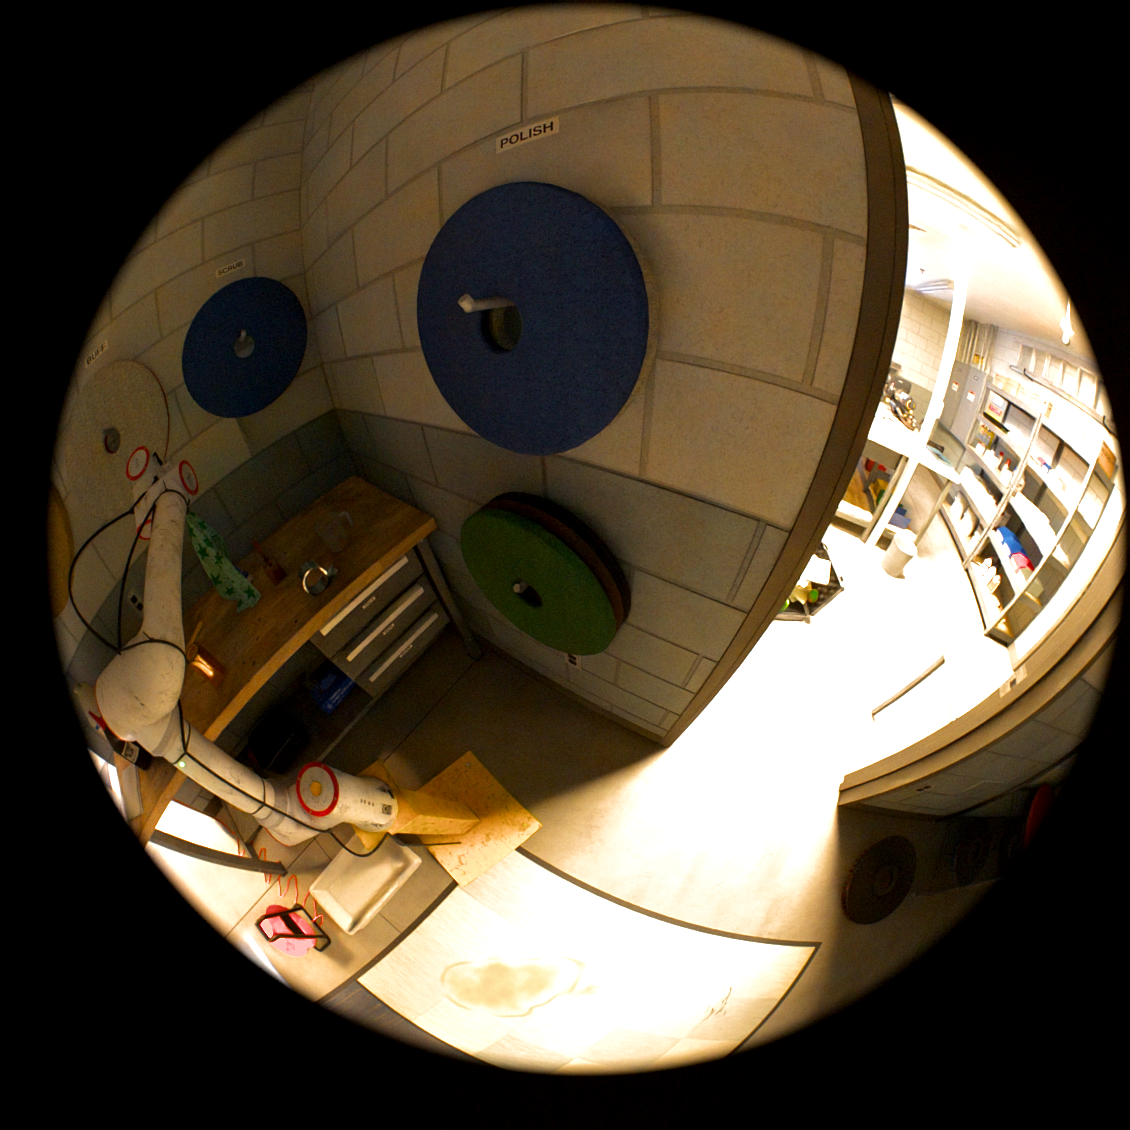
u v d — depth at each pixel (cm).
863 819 75.6
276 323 62.2
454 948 47.6
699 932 55.5
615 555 67.3
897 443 162.7
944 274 108.8
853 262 18.5
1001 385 117.9
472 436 69.1
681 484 49.5
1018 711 21.9
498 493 76.2
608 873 81.5
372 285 54.8
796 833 82.0
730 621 60.7
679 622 69.2
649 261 31.1
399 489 108.4
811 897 54.8
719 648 67.2
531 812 101.7
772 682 140.9
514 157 25.4
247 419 71.9
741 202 20.7
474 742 124.1
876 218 12.8
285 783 75.5
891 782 63.0
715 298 30.5
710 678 74.6
